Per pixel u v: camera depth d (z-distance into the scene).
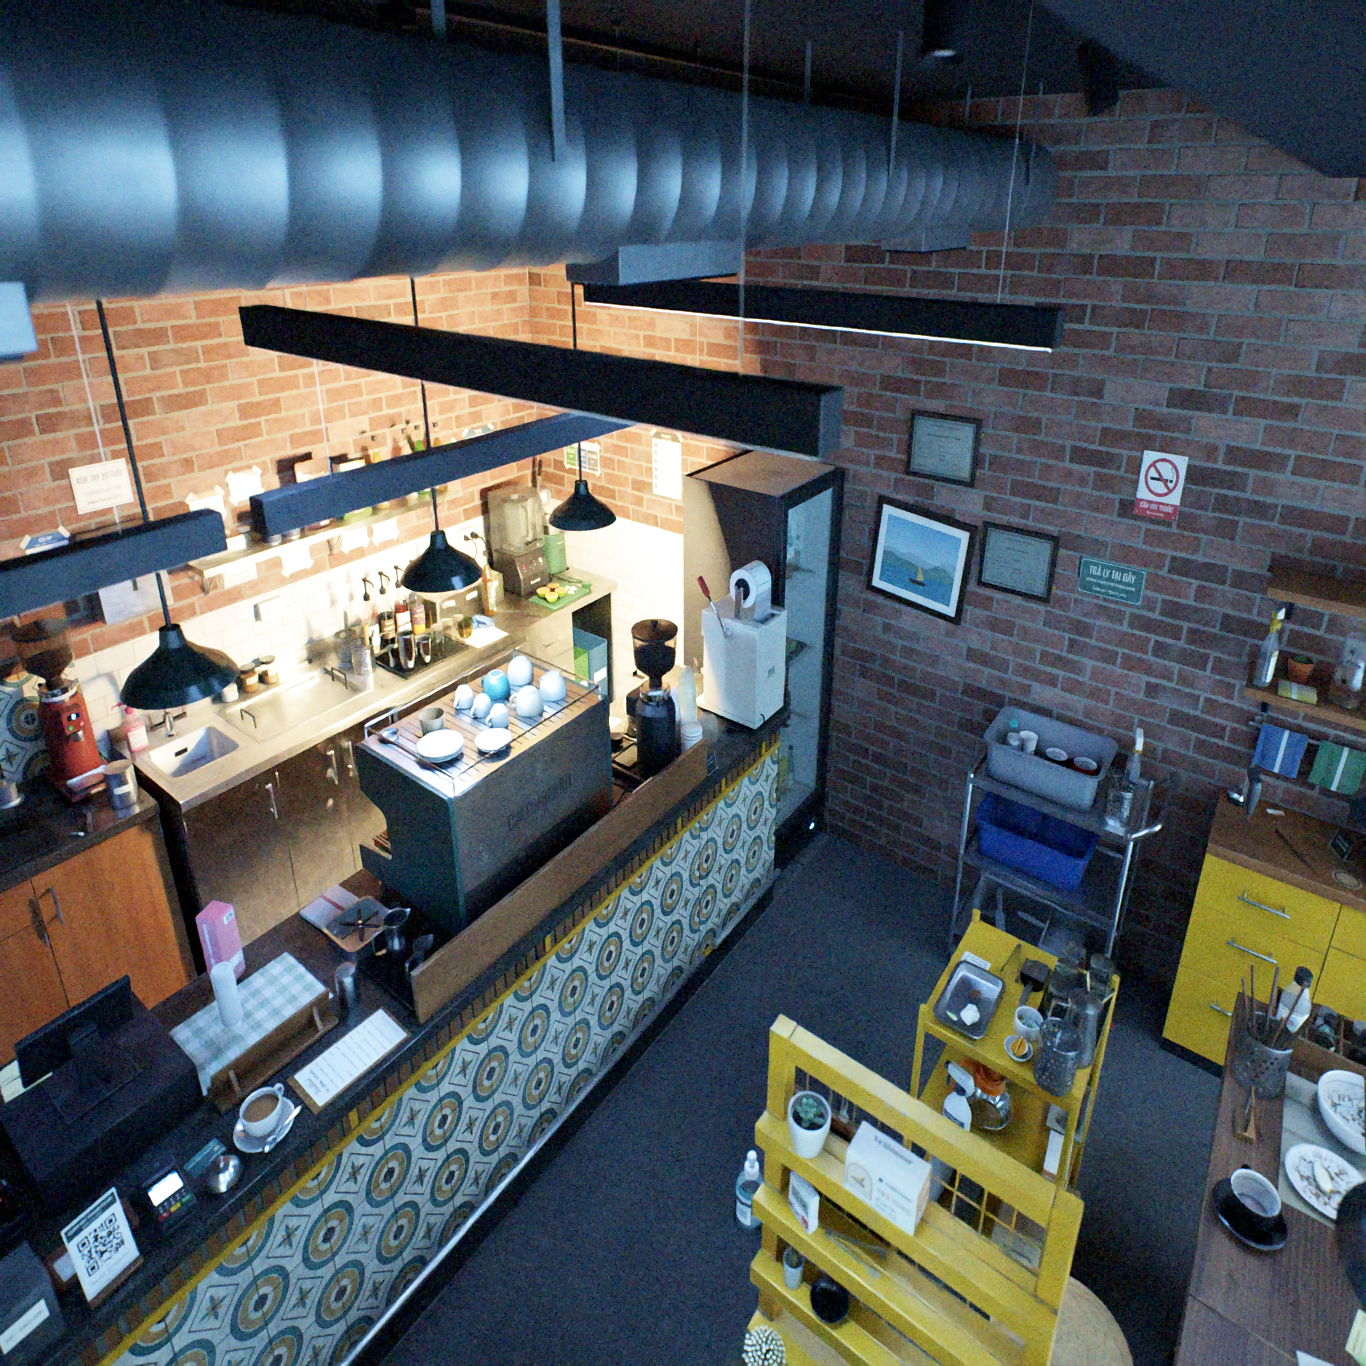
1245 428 3.182
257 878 3.788
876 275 3.875
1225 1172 1.964
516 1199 3.093
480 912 2.699
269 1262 2.247
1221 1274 1.778
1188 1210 3.090
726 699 3.886
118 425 3.567
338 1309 2.484
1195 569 3.407
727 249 1.757
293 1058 2.376
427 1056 2.568
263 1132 2.149
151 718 3.882
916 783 4.461
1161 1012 3.842
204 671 2.048
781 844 4.709
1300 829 3.312
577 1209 3.081
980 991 2.679
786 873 4.618
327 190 1.011
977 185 2.659
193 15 0.907
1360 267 2.867
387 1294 2.640
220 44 0.911
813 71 2.726
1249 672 3.286
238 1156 2.140
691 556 4.171
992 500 3.828
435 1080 2.627
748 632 3.705
